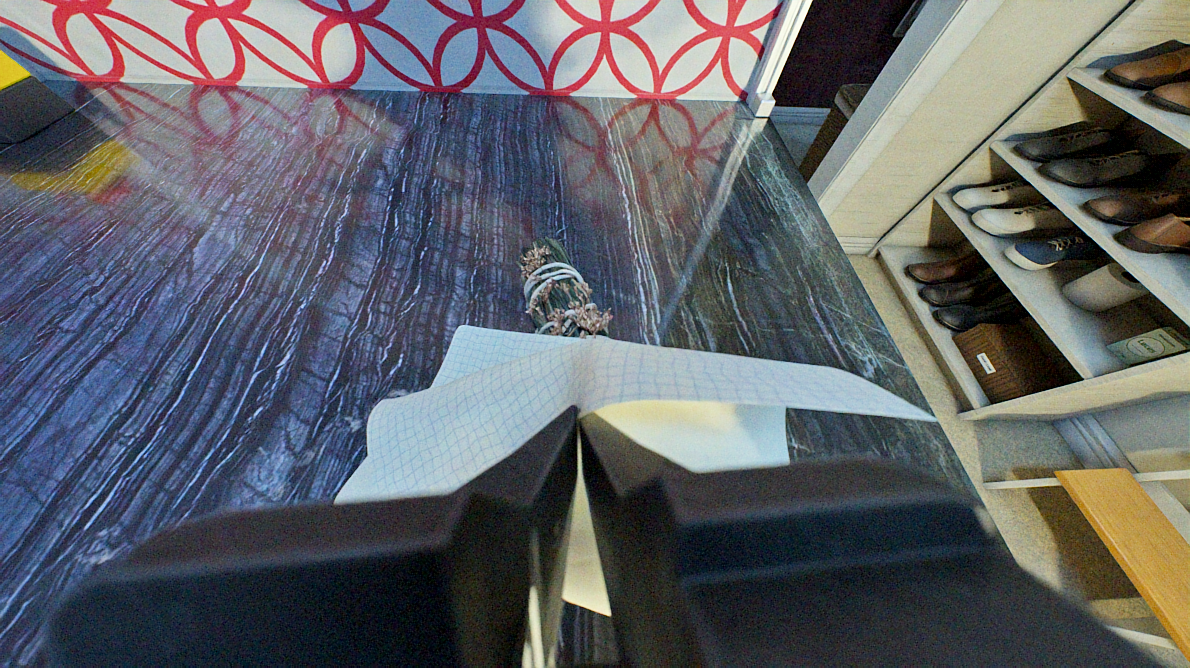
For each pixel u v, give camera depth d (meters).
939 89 0.954
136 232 0.254
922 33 0.888
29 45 0.347
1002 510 0.978
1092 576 0.898
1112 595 0.877
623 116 0.373
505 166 0.315
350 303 0.225
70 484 0.163
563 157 0.326
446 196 0.289
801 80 1.963
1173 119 0.730
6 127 0.302
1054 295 0.966
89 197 0.273
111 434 0.176
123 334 0.207
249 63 0.363
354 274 0.239
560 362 0.127
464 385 0.149
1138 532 0.767
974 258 1.251
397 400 0.169
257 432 0.179
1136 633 0.734
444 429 0.141
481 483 0.055
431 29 0.339
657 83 0.384
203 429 0.179
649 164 0.324
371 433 0.156
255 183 0.290
